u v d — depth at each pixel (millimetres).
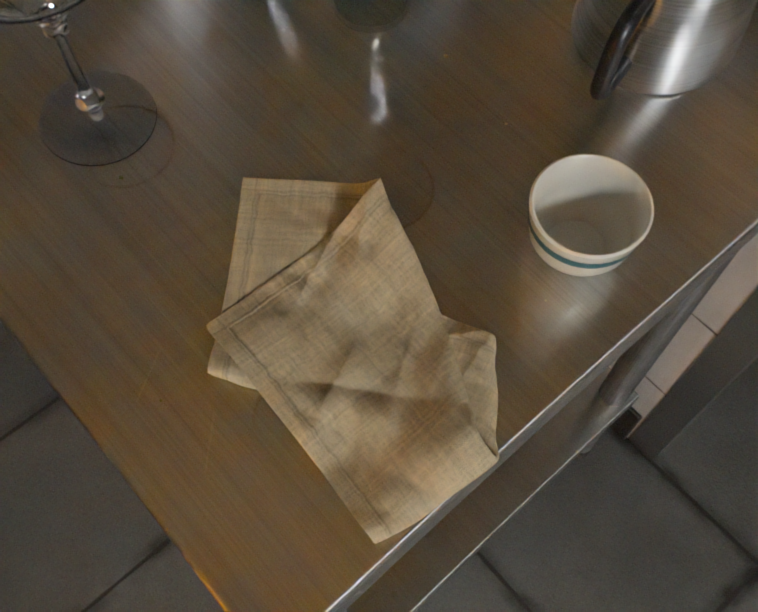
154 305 553
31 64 633
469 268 564
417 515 486
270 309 547
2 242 572
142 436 517
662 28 573
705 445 1405
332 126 611
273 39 644
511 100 620
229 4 657
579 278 560
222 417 521
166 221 579
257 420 521
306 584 481
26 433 1416
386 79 628
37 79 627
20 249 570
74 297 555
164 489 504
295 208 582
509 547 1337
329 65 634
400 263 548
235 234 573
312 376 521
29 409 1433
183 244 571
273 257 566
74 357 538
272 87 625
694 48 584
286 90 624
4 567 1330
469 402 510
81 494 1374
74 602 1308
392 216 554
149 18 651
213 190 589
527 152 602
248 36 645
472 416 498
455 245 571
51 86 625
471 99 621
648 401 1278
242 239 572
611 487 1376
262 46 641
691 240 572
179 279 561
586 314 550
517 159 599
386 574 1087
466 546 1101
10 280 560
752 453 1400
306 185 589
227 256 568
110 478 1384
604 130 609
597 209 564
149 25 648
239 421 520
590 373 536
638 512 1360
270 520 496
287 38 644
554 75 629
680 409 1218
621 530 1348
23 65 632
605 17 594
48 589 1316
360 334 540
